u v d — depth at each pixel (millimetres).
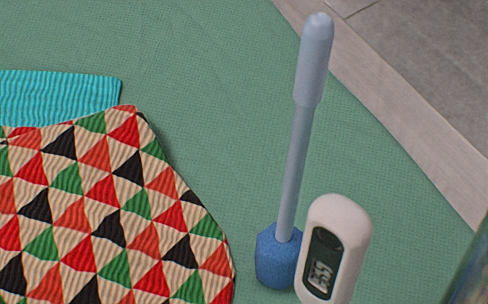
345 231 241
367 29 1681
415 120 422
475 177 405
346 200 245
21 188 368
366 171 402
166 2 455
